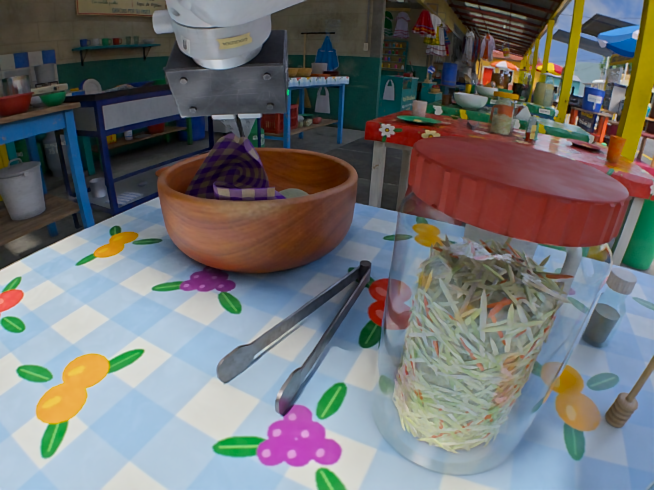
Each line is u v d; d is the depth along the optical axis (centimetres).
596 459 22.6
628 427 24.8
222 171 47.4
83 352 30.8
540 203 13.5
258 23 23.2
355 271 43.1
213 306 38.8
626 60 555.6
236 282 43.1
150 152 412.5
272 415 27.0
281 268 42.9
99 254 47.3
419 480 22.4
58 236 210.8
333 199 41.5
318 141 473.5
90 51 330.0
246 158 43.7
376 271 46.8
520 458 23.4
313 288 42.8
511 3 672.5
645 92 162.0
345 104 556.3
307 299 40.9
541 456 23.4
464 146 20.3
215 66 25.5
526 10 705.5
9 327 32.3
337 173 54.3
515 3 635.4
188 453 23.3
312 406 28.0
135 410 26.0
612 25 512.3
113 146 349.7
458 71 1294.5
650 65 154.6
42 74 265.4
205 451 23.6
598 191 14.5
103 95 164.1
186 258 47.5
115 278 42.3
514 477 22.1
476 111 261.3
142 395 27.4
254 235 38.6
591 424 25.5
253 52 26.0
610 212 13.5
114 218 58.3
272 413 27.2
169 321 36.0
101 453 22.1
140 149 428.6
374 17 477.2
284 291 42.0
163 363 30.8
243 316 37.6
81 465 21.0
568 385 29.6
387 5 811.6
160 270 44.5
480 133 158.5
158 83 391.6
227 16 14.0
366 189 306.2
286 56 27.9
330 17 502.9
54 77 277.5
